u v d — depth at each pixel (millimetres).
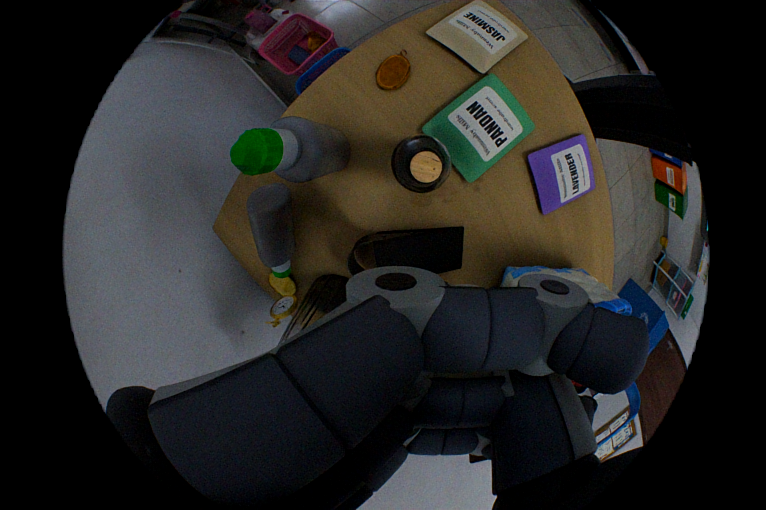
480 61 115
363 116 163
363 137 173
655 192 543
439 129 154
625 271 1000
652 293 866
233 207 220
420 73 137
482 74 127
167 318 135
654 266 856
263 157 79
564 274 168
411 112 157
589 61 342
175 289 162
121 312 70
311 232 225
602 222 167
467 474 350
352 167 188
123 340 59
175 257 177
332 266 244
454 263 218
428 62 130
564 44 364
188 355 139
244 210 221
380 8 512
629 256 927
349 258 200
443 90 142
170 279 159
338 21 568
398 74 136
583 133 126
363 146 177
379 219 210
